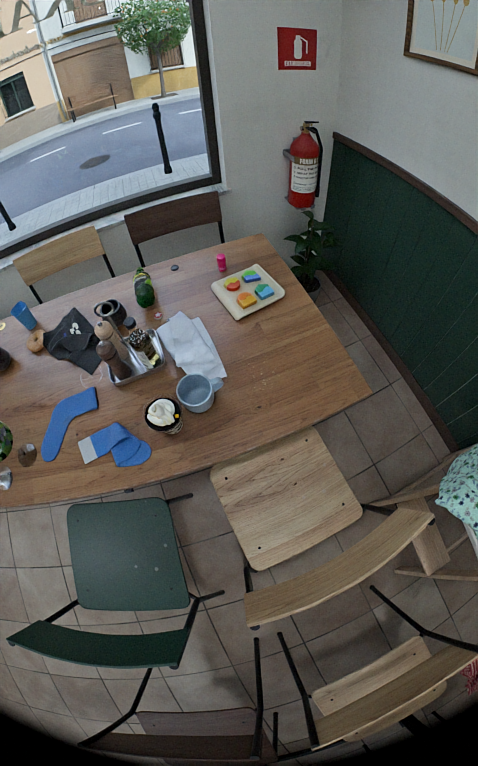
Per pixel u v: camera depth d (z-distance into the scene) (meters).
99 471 0.603
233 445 0.642
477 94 0.546
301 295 0.925
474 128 0.624
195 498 1.156
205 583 0.884
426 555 0.658
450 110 0.676
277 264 1.025
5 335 0.904
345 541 0.956
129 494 1.168
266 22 0.830
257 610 0.379
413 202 1.033
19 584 0.771
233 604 0.811
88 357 0.822
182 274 1.028
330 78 1.098
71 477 0.589
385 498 0.964
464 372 0.991
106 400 0.732
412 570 0.715
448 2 0.412
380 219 1.279
